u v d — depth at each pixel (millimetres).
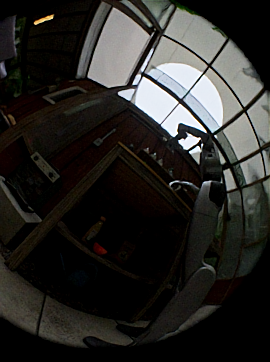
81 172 1099
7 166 593
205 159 436
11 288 98
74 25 900
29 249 254
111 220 974
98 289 508
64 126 1315
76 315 136
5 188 434
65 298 231
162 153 1671
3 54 269
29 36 1217
